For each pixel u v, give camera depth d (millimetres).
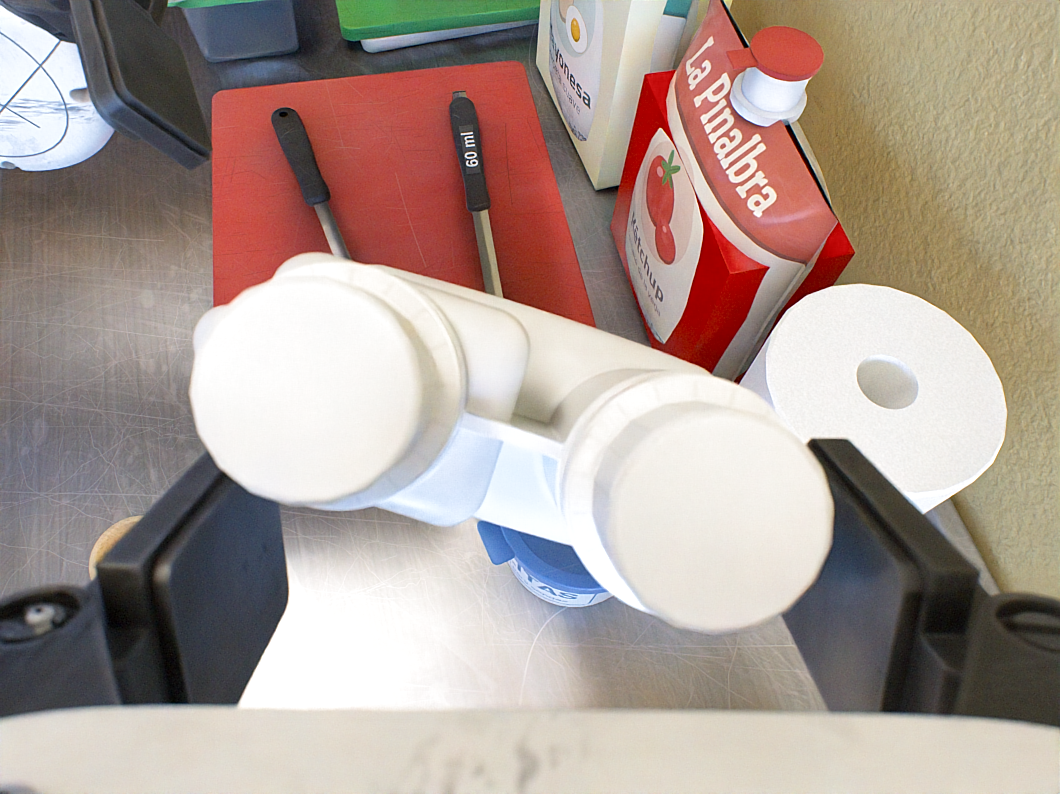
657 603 94
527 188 684
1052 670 70
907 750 52
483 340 123
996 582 495
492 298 166
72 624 77
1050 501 438
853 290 417
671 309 557
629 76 591
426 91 735
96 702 67
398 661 512
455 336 120
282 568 125
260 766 50
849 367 395
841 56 528
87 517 550
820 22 541
